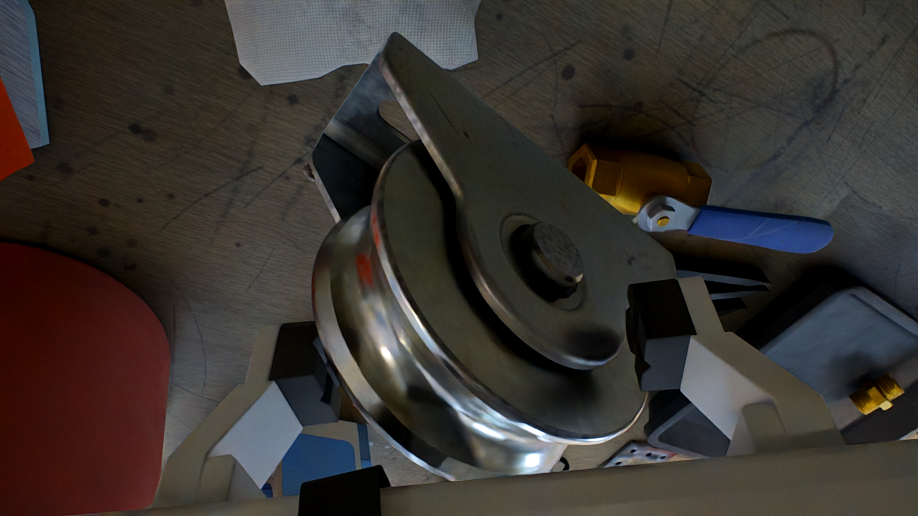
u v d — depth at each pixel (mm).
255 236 339
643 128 338
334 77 287
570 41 297
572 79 311
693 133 347
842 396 581
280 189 322
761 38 315
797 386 110
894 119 368
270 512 100
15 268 299
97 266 333
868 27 322
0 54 247
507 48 293
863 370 555
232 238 337
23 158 272
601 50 303
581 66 307
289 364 131
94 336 301
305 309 382
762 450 103
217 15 260
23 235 312
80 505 248
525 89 309
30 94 263
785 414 107
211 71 275
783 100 343
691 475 95
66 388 273
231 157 305
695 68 319
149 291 351
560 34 294
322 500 99
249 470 130
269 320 383
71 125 280
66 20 251
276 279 362
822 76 337
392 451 507
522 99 313
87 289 315
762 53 321
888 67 342
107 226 318
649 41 305
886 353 543
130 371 312
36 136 274
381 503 99
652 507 92
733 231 341
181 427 437
